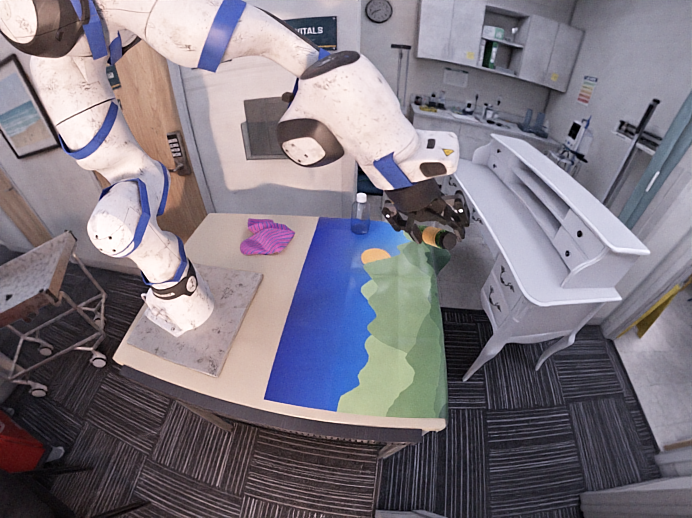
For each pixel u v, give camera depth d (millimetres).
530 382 1327
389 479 1017
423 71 2408
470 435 1148
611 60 1253
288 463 1068
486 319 1684
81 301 1685
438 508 893
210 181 1198
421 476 1018
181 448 1048
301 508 908
